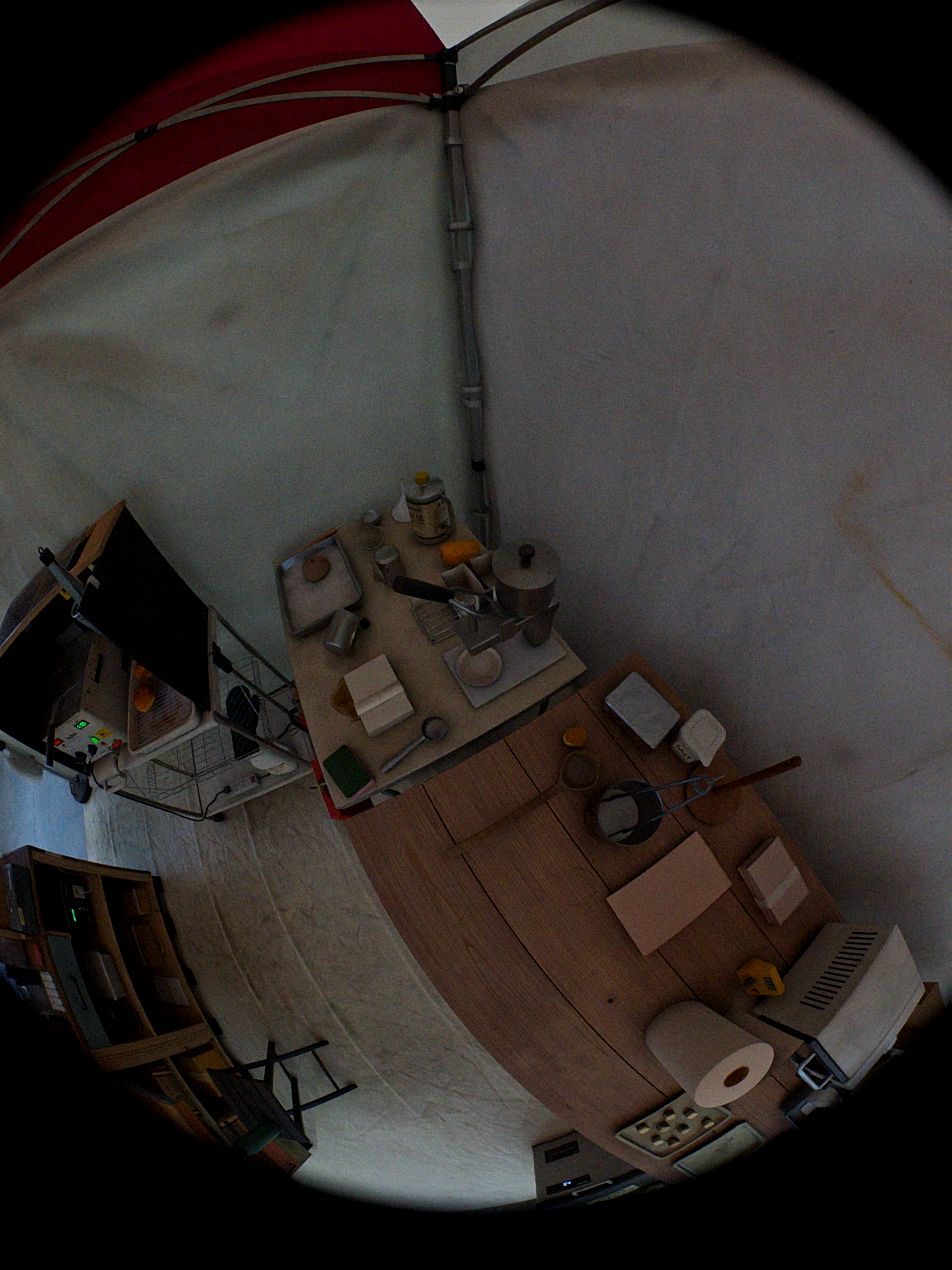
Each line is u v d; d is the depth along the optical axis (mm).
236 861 926
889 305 103
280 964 663
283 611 801
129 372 422
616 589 903
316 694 708
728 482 452
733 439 407
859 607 312
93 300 219
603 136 193
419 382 899
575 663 734
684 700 815
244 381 670
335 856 1001
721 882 399
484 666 724
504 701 689
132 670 662
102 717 482
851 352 187
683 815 510
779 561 429
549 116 200
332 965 704
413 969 728
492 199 472
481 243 611
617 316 473
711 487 488
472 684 690
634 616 873
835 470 285
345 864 984
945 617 176
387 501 1162
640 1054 194
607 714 653
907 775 235
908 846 200
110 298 256
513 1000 317
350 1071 353
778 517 400
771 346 285
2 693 235
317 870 958
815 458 306
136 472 592
